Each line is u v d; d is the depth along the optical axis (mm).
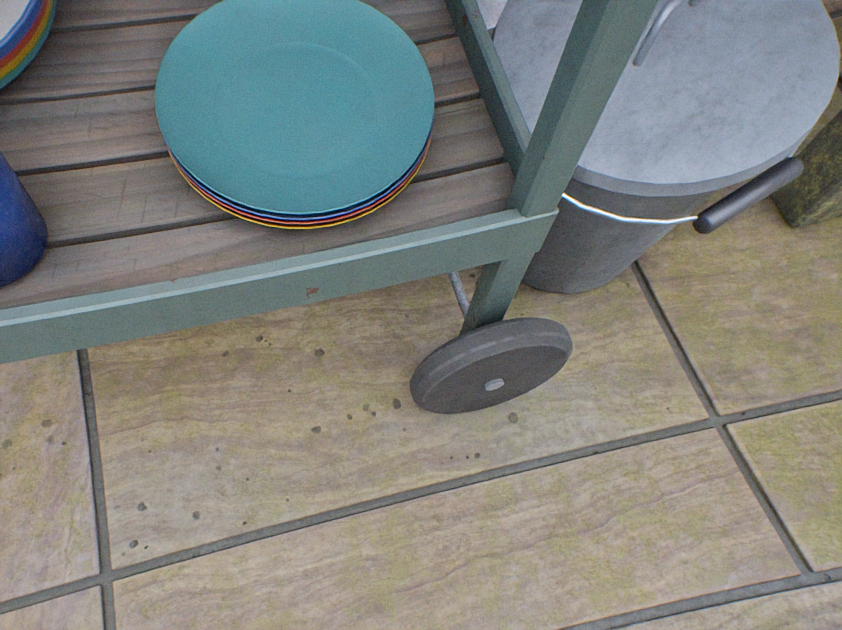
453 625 577
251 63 480
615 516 619
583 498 625
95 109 483
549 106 364
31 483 621
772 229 748
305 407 655
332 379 668
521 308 706
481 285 525
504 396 631
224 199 427
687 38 523
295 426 647
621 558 604
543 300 710
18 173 465
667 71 513
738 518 622
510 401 663
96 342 426
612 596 591
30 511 611
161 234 445
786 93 511
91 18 515
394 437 645
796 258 733
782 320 704
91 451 638
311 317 697
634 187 496
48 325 398
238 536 608
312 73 479
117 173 463
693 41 522
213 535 604
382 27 482
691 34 524
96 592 584
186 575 590
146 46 509
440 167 473
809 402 674
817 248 738
